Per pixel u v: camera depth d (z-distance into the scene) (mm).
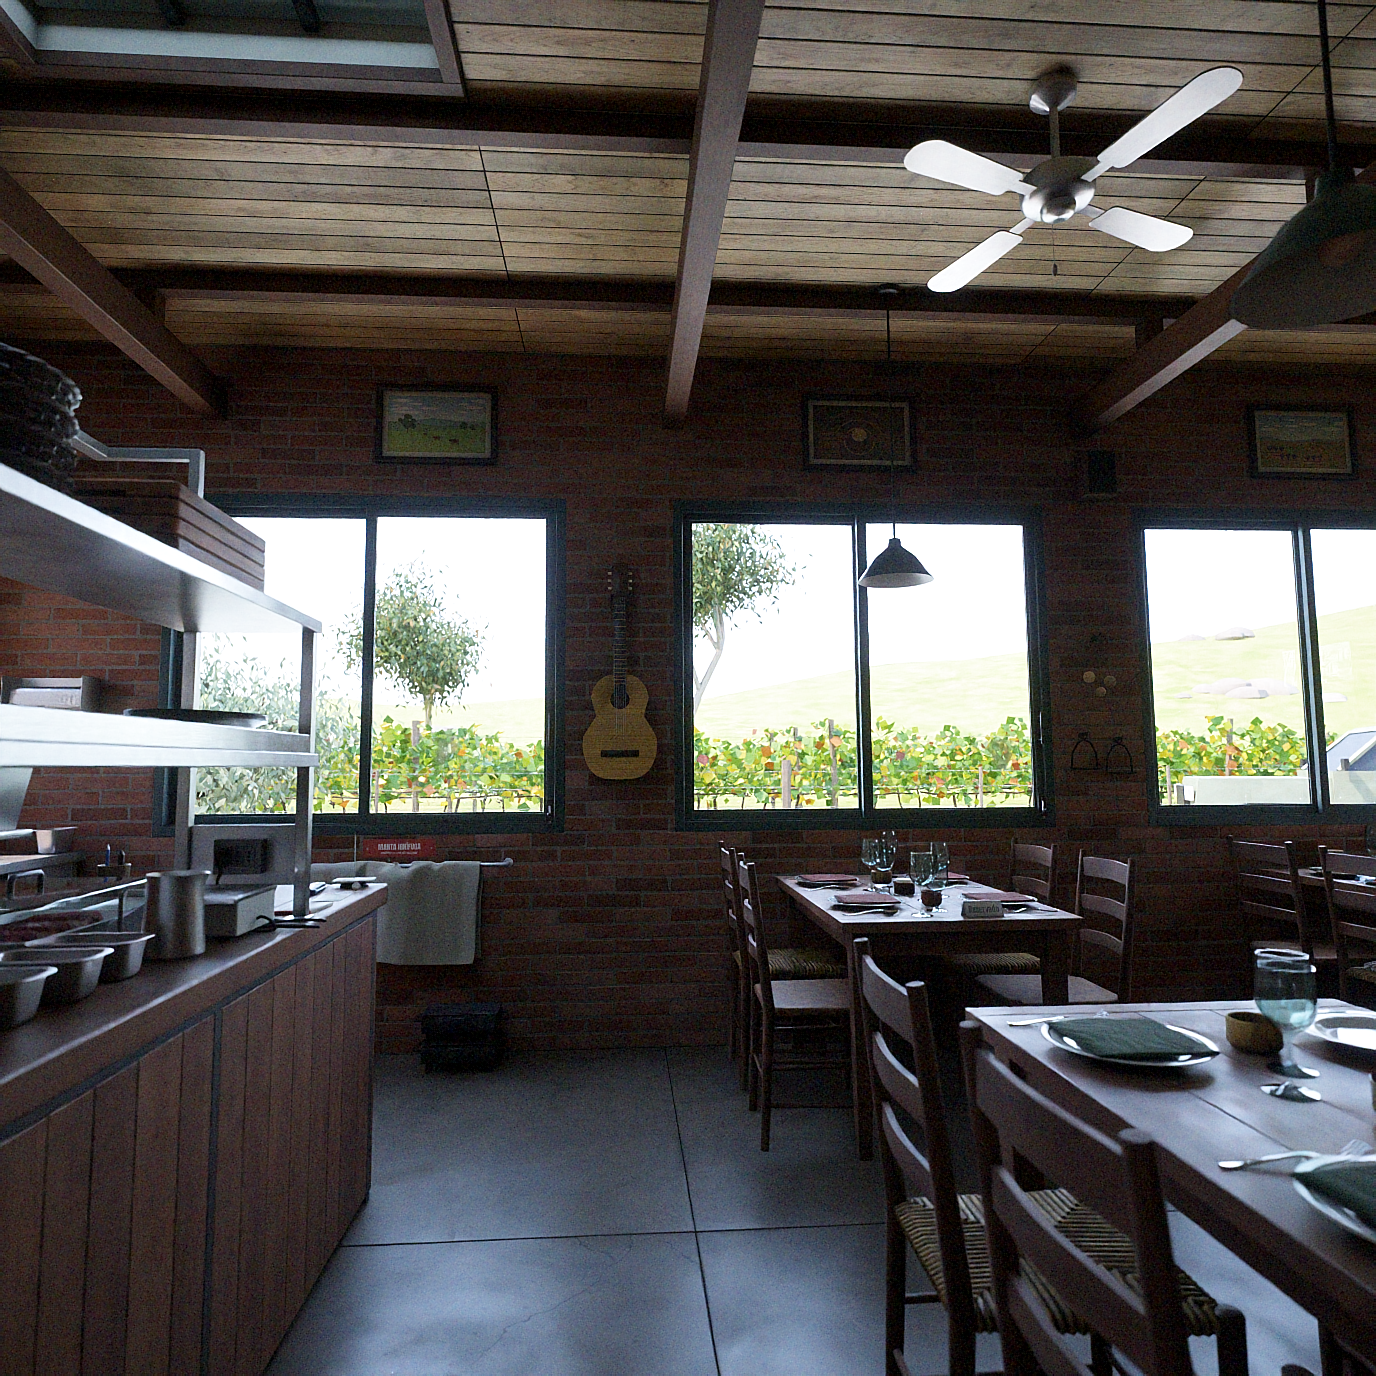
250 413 4077
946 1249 1275
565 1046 3916
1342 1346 1621
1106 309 3727
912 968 4054
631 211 3126
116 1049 1223
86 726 1204
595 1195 2583
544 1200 2554
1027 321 3758
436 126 2603
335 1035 2265
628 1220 2439
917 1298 1600
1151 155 2754
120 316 3191
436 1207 2518
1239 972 4157
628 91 2570
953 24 2344
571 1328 1971
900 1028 1373
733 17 1891
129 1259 1312
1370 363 4352
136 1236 1330
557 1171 2736
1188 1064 1393
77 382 4035
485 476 4126
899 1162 1448
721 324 3929
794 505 4213
